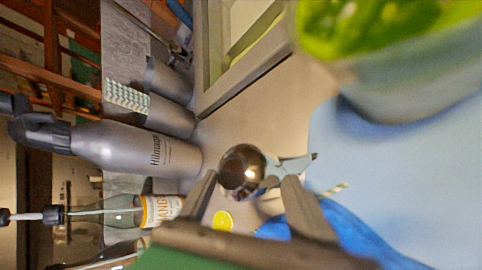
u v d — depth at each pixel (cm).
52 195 316.2
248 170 14.6
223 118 29.6
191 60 37.4
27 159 293.0
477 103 10.3
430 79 6.8
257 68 21.4
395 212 13.1
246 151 15.0
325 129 16.8
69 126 21.3
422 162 12.0
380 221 13.8
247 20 34.5
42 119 16.8
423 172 12.0
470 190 10.5
